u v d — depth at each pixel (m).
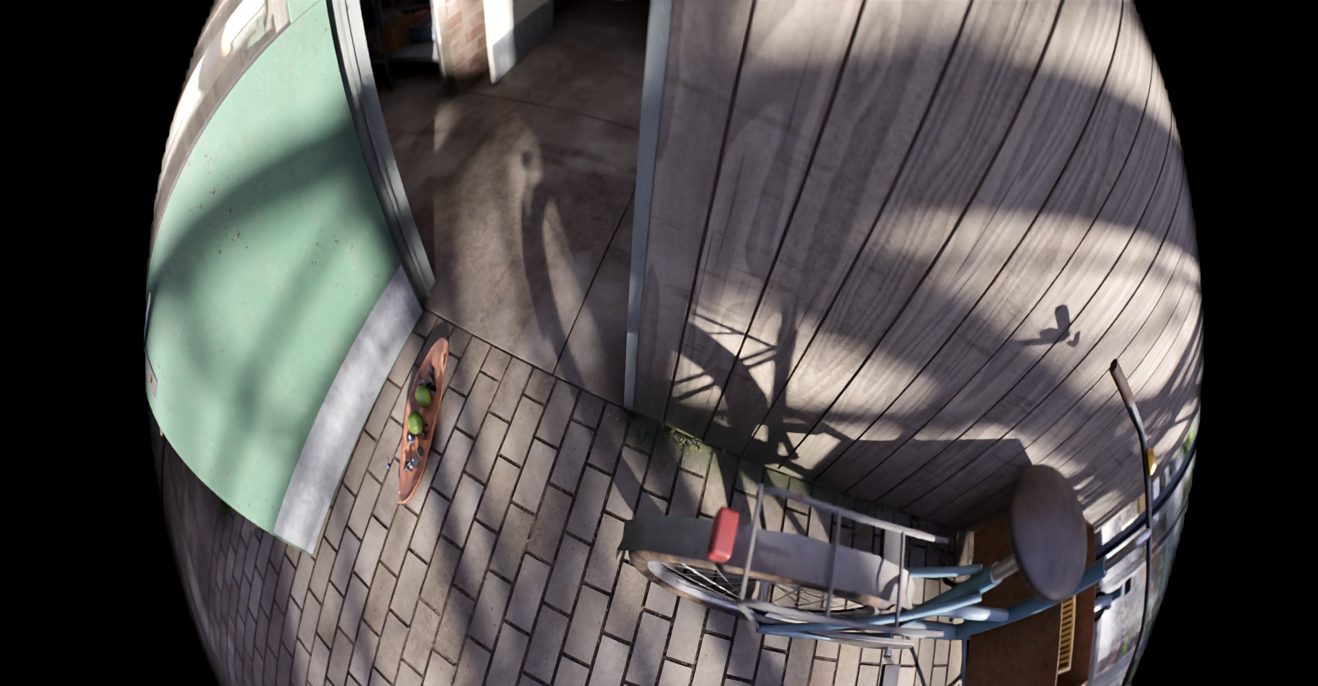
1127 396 0.322
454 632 0.882
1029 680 0.463
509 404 1.264
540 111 2.110
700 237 0.743
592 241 1.657
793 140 0.547
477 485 1.116
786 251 0.696
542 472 1.178
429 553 0.973
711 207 0.694
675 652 0.982
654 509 1.184
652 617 1.025
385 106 2.081
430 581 0.933
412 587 0.906
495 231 1.613
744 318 0.851
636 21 3.024
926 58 0.378
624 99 2.267
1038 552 0.244
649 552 0.674
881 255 0.623
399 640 0.810
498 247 1.573
